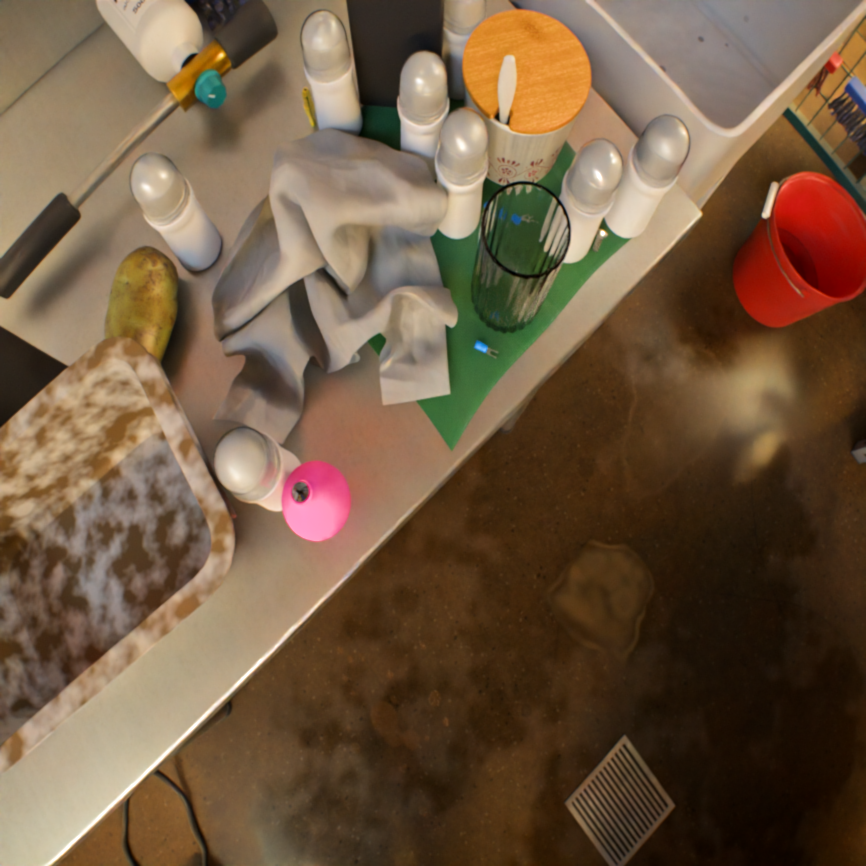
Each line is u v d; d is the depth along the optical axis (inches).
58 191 18.77
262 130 19.18
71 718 15.24
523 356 17.52
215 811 44.56
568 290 17.91
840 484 50.31
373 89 18.49
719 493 50.16
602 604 48.20
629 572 48.73
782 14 30.58
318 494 13.36
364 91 18.61
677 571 48.76
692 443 51.09
